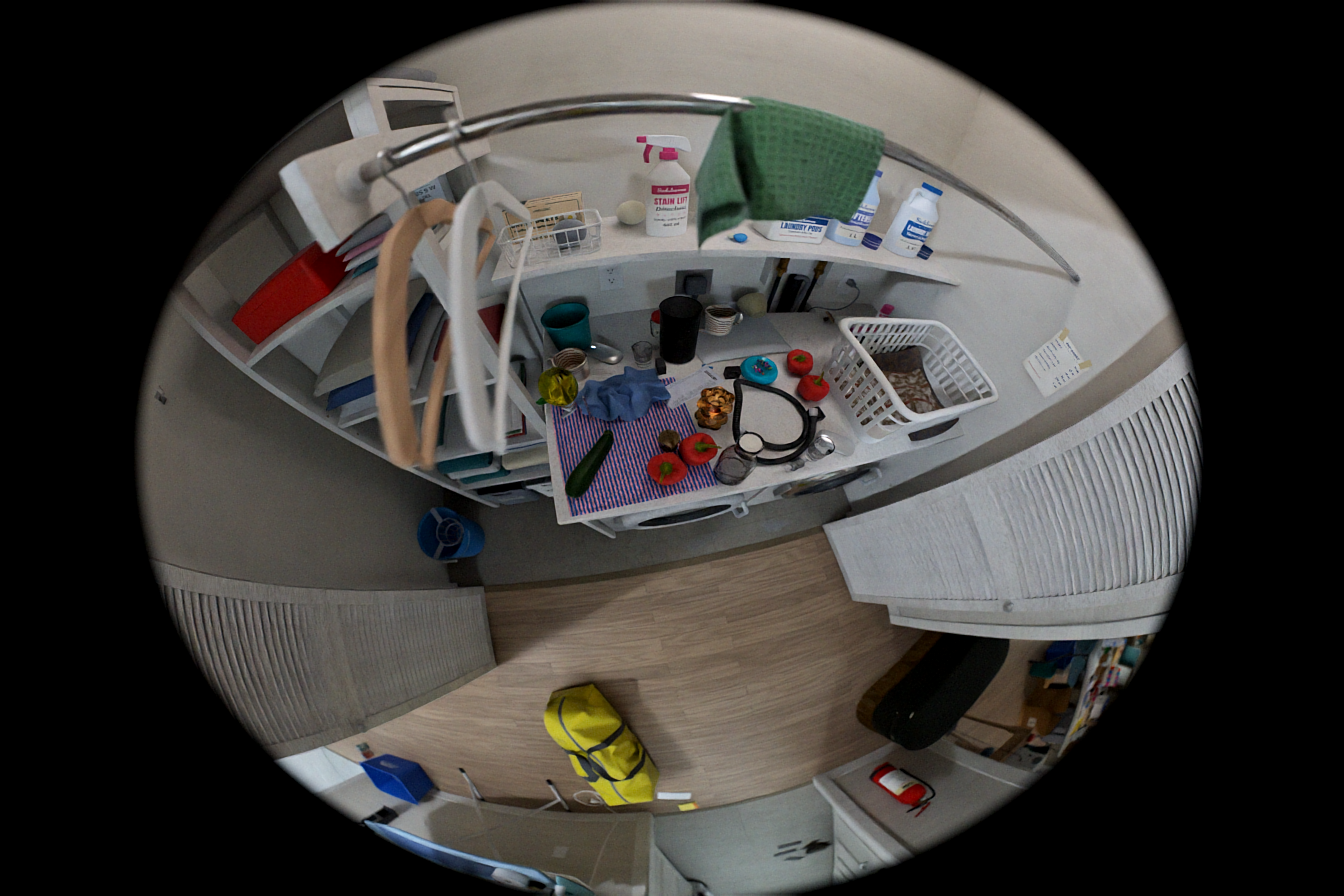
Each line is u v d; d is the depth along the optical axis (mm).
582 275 778
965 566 669
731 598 1405
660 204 454
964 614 818
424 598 888
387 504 1079
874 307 1061
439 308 687
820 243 575
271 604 259
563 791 794
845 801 508
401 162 84
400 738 787
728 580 1445
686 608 1382
